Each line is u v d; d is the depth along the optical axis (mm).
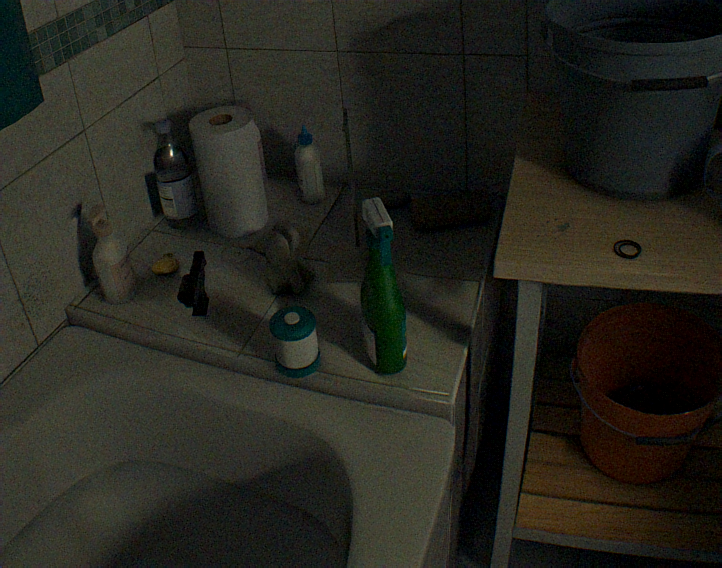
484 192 1187
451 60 1232
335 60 1336
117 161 1266
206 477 945
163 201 1306
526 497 965
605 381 1098
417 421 814
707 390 941
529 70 1172
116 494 978
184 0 1448
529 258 744
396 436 795
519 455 863
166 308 1086
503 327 1367
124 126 1289
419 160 1323
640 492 913
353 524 679
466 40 1208
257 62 1416
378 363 874
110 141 1249
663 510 875
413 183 1344
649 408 1000
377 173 1374
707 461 928
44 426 907
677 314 1038
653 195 792
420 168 1327
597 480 961
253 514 912
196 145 1241
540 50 1153
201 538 954
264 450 879
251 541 915
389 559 622
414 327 963
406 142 1323
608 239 744
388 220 815
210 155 1224
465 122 1258
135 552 968
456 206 1174
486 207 1166
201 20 1445
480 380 1111
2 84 905
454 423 839
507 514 912
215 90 1486
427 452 761
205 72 1483
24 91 944
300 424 845
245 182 1245
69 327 1090
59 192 1116
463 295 1013
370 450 780
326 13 1314
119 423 971
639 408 1004
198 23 1450
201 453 938
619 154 792
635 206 794
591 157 831
